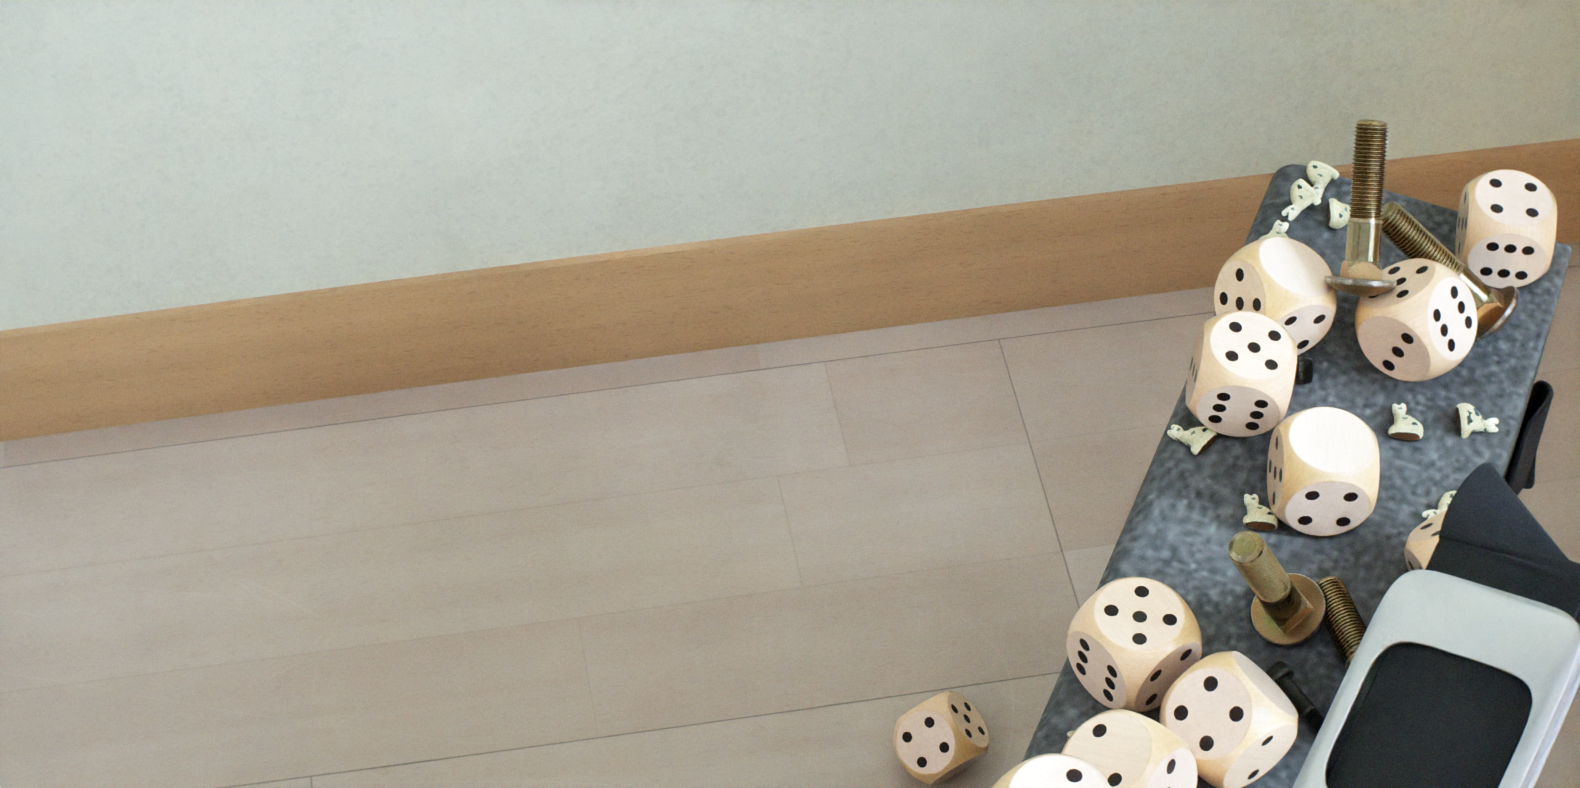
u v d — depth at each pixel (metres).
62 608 1.294
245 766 1.242
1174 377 1.393
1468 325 0.948
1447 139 1.405
